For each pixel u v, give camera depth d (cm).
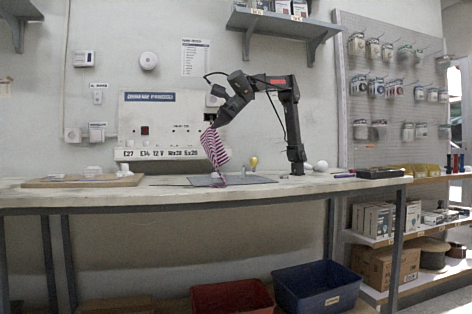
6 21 97.9
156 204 74.0
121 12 122.5
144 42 126.1
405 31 172.2
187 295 132.6
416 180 135.4
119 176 99.0
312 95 152.5
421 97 169.5
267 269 145.3
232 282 120.6
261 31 140.9
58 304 114.1
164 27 128.7
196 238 134.0
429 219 146.2
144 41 126.1
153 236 128.0
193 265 133.6
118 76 122.9
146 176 118.2
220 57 137.1
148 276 127.0
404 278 132.5
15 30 104.3
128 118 123.3
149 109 126.0
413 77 173.8
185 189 81.2
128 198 69.0
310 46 149.4
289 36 145.7
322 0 155.3
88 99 119.0
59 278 114.5
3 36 107.0
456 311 123.5
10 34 107.8
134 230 125.4
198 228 134.3
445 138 184.8
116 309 95.2
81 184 80.9
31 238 111.1
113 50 121.9
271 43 145.2
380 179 93.7
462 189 295.6
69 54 115.9
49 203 63.0
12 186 81.8
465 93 290.2
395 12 174.1
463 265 147.5
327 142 155.5
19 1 96.1
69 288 111.5
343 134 153.0
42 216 108.6
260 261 144.0
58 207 66.2
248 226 141.9
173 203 72.5
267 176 115.3
